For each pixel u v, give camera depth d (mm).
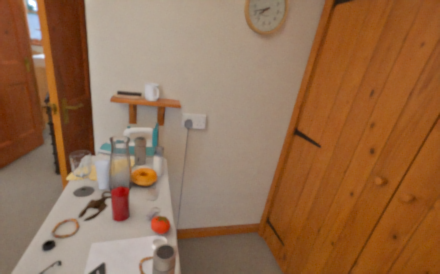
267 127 1546
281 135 1606
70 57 1255
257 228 1933
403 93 876
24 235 1560
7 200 1836
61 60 1154
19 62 2280
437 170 766
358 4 1086
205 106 1364
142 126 1313
